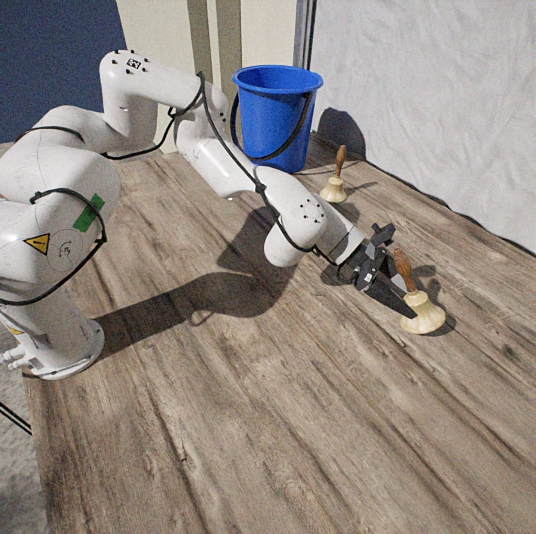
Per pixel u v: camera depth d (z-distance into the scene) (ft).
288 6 4.399
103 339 2.007
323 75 4.015
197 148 1.874
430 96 3.049
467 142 2.958
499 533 1.428
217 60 5.634
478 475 1.585
